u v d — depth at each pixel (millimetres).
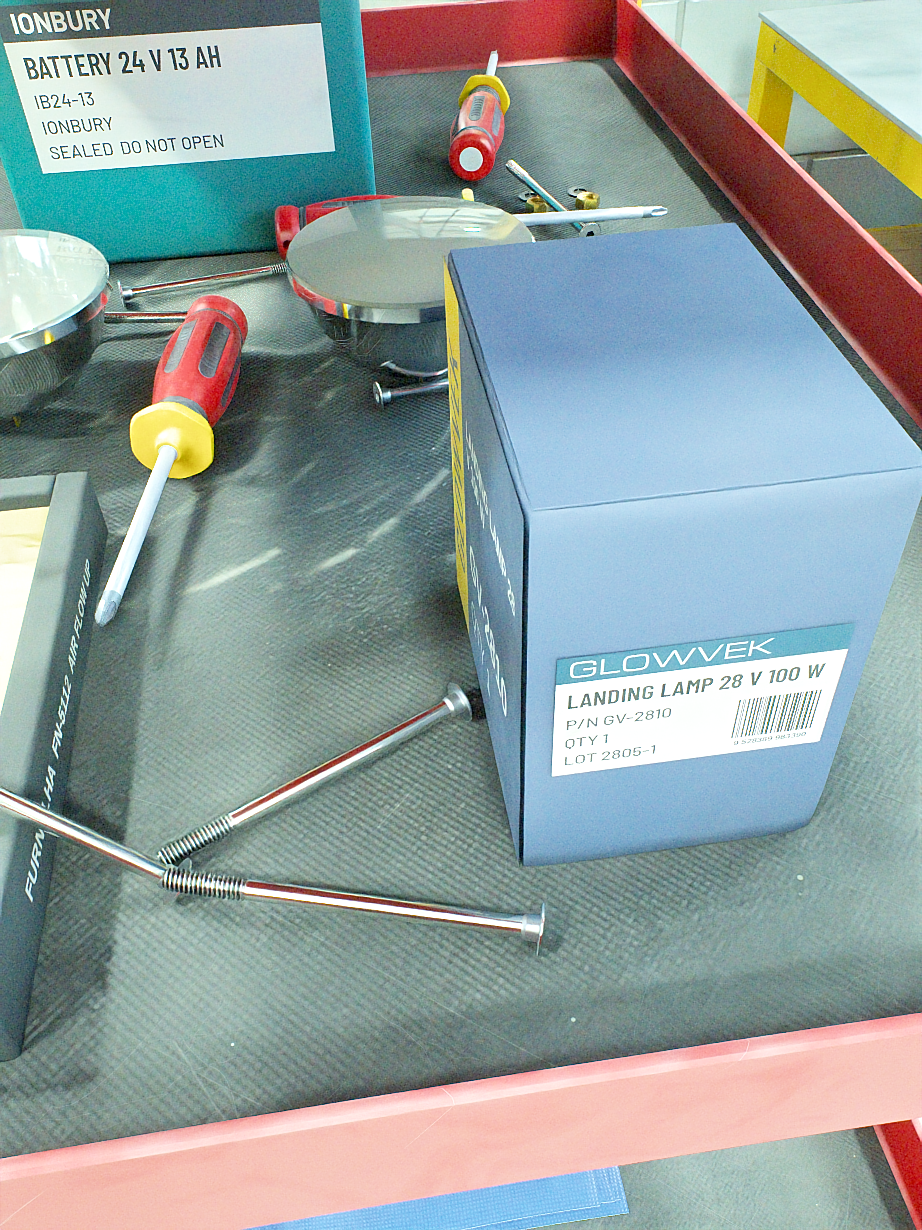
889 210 1510
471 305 274
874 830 300
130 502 426
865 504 220
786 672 252
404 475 433
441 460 440
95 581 382
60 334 415
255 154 555
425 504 419
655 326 262
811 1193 558
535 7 802
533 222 573
